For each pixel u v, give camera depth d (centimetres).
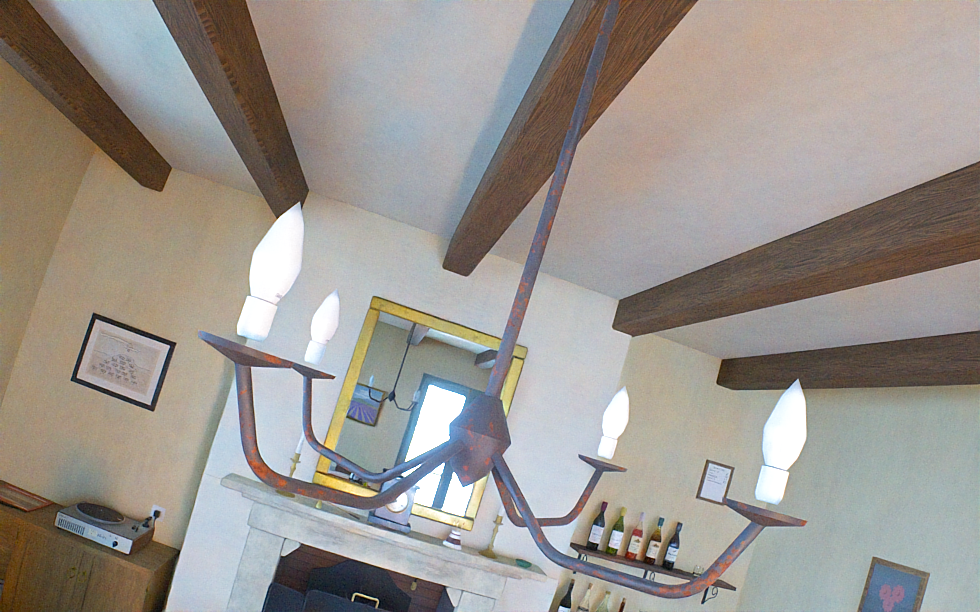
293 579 363.9
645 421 418.1
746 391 433.4
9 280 319.8
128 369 360.8
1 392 341.4
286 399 326.4
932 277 197.6
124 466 356.8
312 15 163.7
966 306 209.1
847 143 145.1
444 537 334.7
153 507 357.9
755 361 388.6
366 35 167.1
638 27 106.2
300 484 51.6
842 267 174.8
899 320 247.0
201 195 379.4
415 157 246.9
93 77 254.9
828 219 186.6
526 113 151.9
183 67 220.5
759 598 397.9
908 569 287.5
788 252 203.9
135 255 368.8
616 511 409.3
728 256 245.1
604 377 358.2
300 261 47.5
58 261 359.2
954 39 100.0
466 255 302.8
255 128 215.4
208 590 309.7
